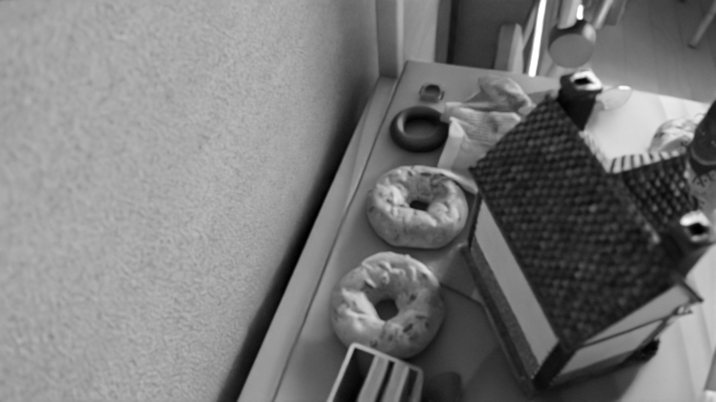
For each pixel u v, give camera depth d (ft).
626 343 1.018
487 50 4.266
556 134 0.974
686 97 4.884
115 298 0.820
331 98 1.653
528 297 1.045
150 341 0.939
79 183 0.698
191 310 1.061
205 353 1.160
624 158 1.004
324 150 1.688
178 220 0.949
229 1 0.968
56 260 0.683
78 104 0.668
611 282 0.831
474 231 1.278
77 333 0.747
